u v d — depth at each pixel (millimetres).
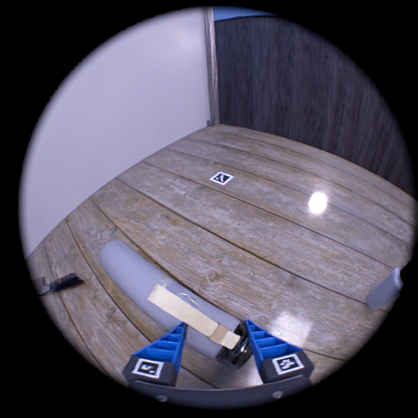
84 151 370
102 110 362
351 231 304
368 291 203
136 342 182
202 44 501
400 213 320
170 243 314
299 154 543
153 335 194
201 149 580
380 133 1159
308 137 1813
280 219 343
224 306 229
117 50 284
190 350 180
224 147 583
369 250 262
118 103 393
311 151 564
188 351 179
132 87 401
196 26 419
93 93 310
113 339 178
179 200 398
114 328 193
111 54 278
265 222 340
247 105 2029
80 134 338
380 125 1107
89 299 222
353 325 169
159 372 75
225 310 225
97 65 268
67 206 374
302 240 303
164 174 481
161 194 417
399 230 279
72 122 300
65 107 260
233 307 227
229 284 255
